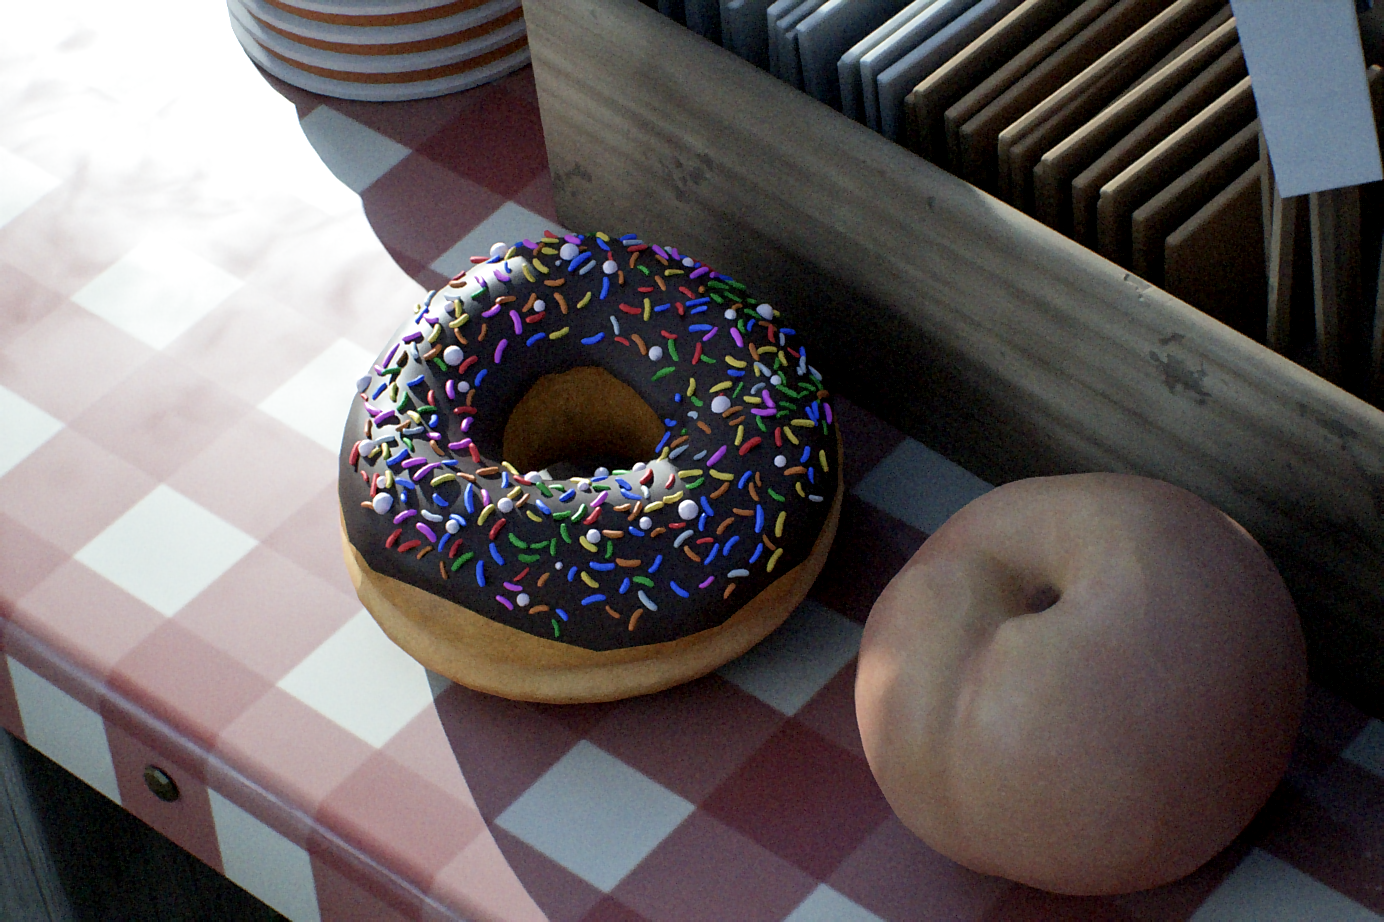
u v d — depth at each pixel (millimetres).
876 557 788
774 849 737
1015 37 790
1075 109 772
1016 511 693
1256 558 689
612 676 750
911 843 735
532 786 754
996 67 790
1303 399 704
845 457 808
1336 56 471
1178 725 668
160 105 913
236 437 831
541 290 782
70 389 847
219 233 878
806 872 732
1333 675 746
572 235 796
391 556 749
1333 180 482
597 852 741
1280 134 479
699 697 766
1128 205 754
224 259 872
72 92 919
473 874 740
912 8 798
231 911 1043
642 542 739
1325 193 694
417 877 744
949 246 758
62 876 979
